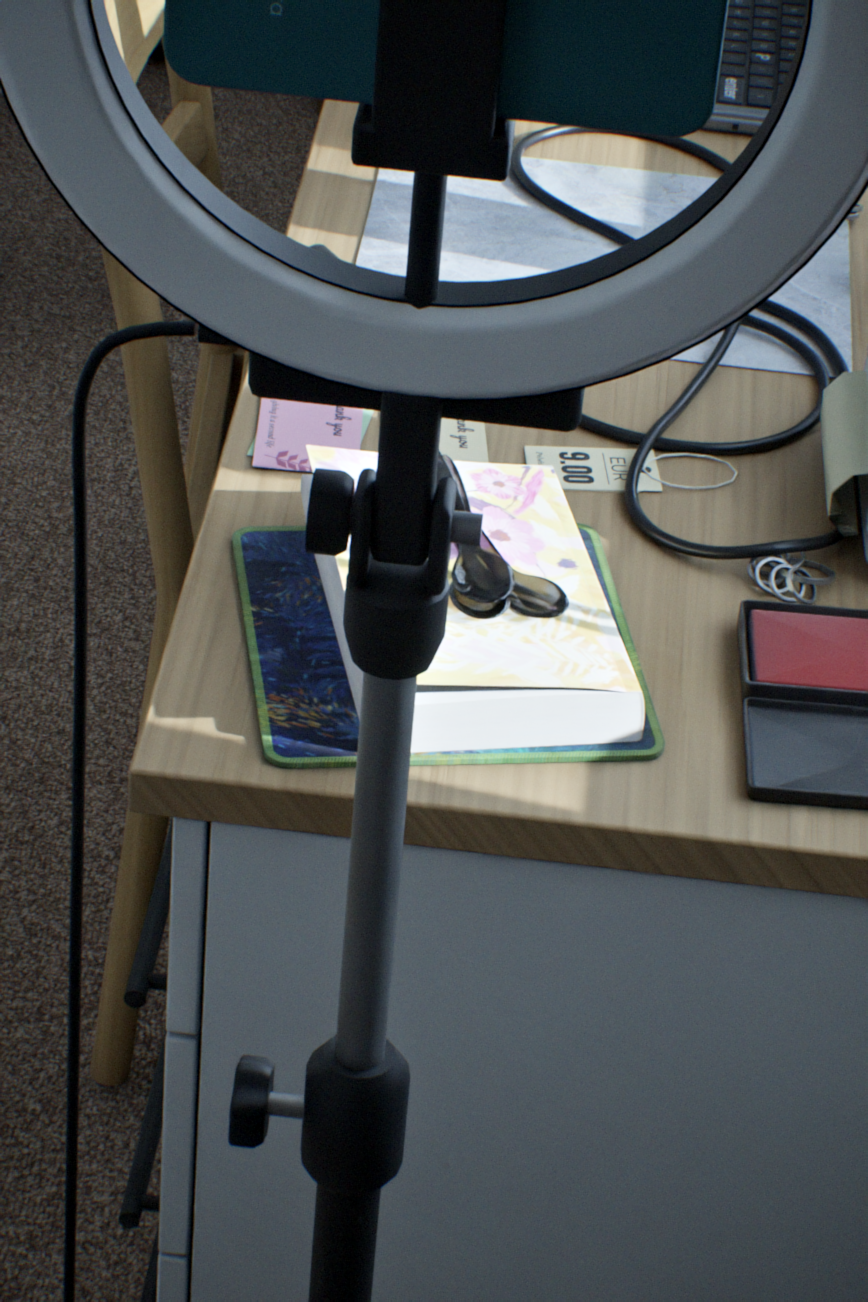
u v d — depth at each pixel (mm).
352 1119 1083
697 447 1706
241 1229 1612
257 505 1637
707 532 1648
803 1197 1563
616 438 1714
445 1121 1557
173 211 903
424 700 1455
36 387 3164
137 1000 1679
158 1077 1860
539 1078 1535
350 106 2032
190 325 951
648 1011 1505
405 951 1499
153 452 2032
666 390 1765
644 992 1499
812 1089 1523
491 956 1495
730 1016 1502
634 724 1481
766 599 1600
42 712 2723
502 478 1611
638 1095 1536
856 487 1683
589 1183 1571
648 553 1627
